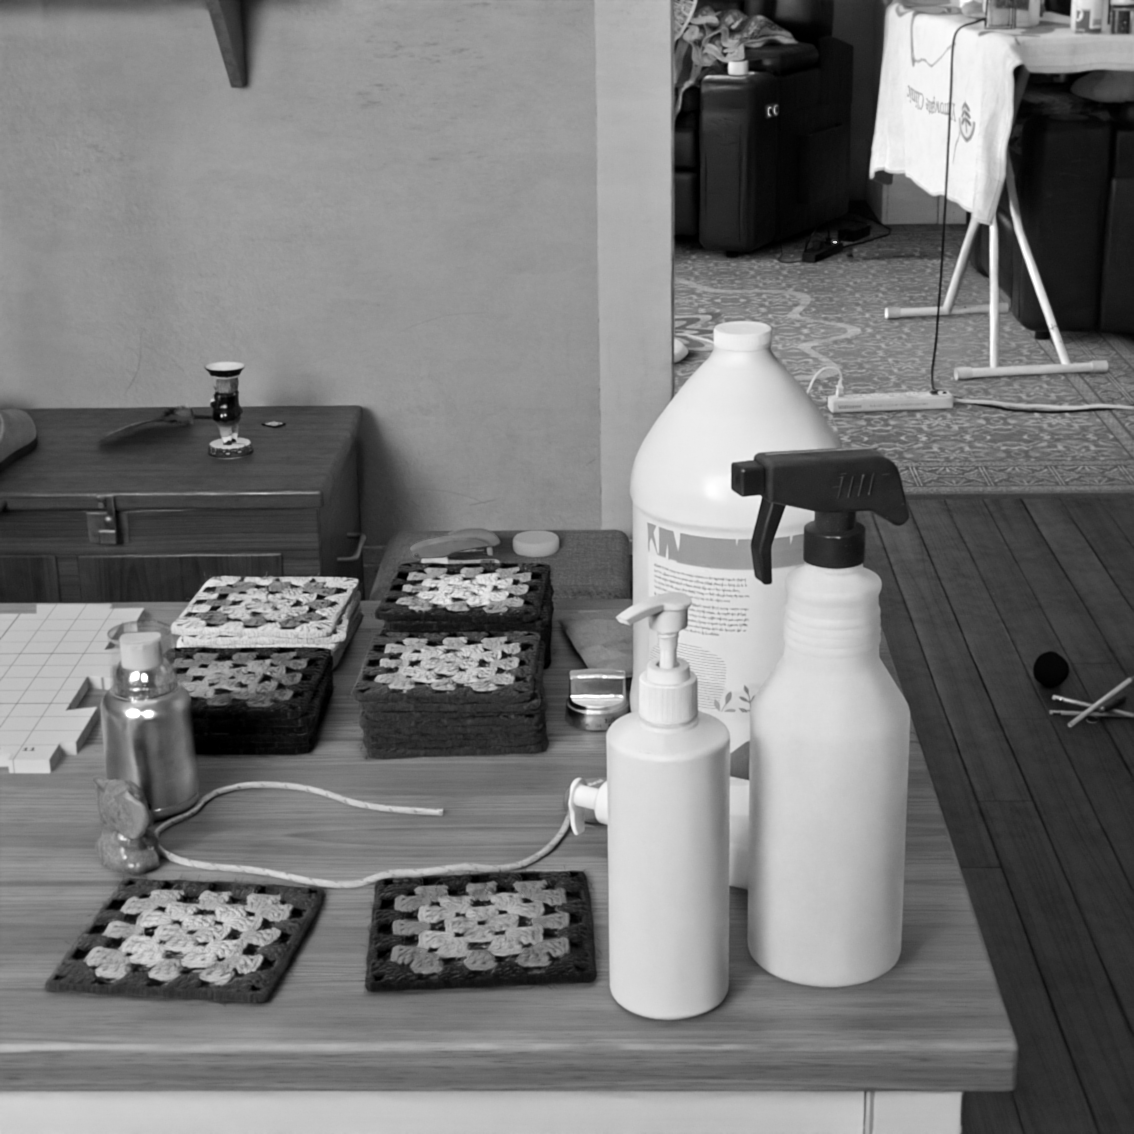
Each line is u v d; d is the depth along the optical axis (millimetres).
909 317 6253
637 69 3289
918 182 5768
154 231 3413
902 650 3717
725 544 1398
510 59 3308
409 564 1742
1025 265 5809
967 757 3282
